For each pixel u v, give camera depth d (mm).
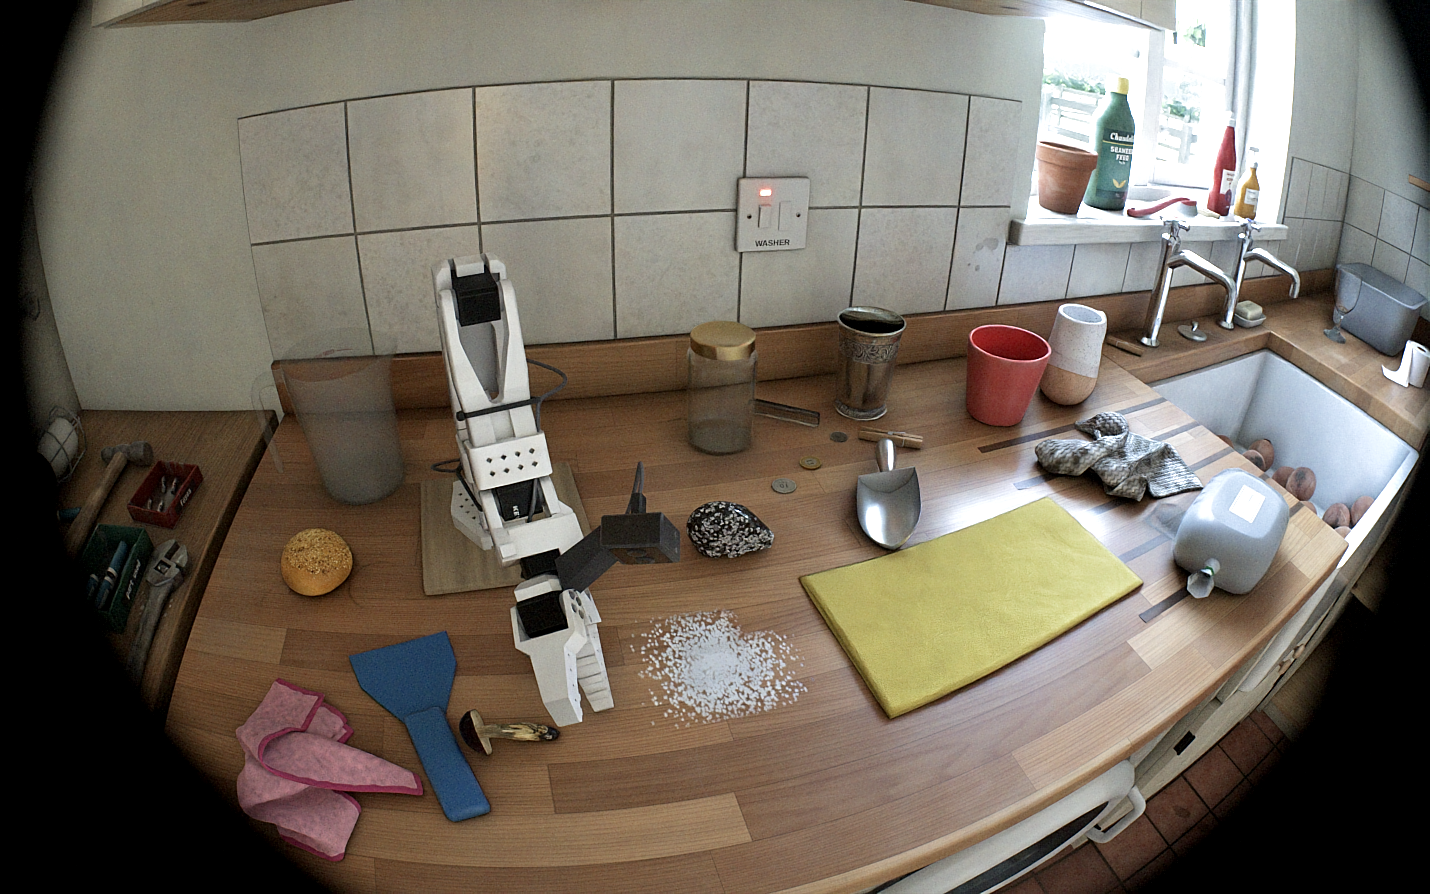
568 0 637
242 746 259
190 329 619
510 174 681
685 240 764
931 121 793
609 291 760
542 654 341
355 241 654
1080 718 356
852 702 401
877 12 731
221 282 618
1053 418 768
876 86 760
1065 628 441
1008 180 856
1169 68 1100
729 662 437
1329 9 988
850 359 746
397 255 674
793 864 274
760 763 351
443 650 411
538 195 698
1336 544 451
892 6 732
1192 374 961
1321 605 524
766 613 488
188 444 581
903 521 580
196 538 447
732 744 366
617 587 507
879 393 756
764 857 279
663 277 772
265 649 361
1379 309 929
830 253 820
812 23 716
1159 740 615
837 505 621
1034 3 533
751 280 804
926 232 848
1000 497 625
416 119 629
